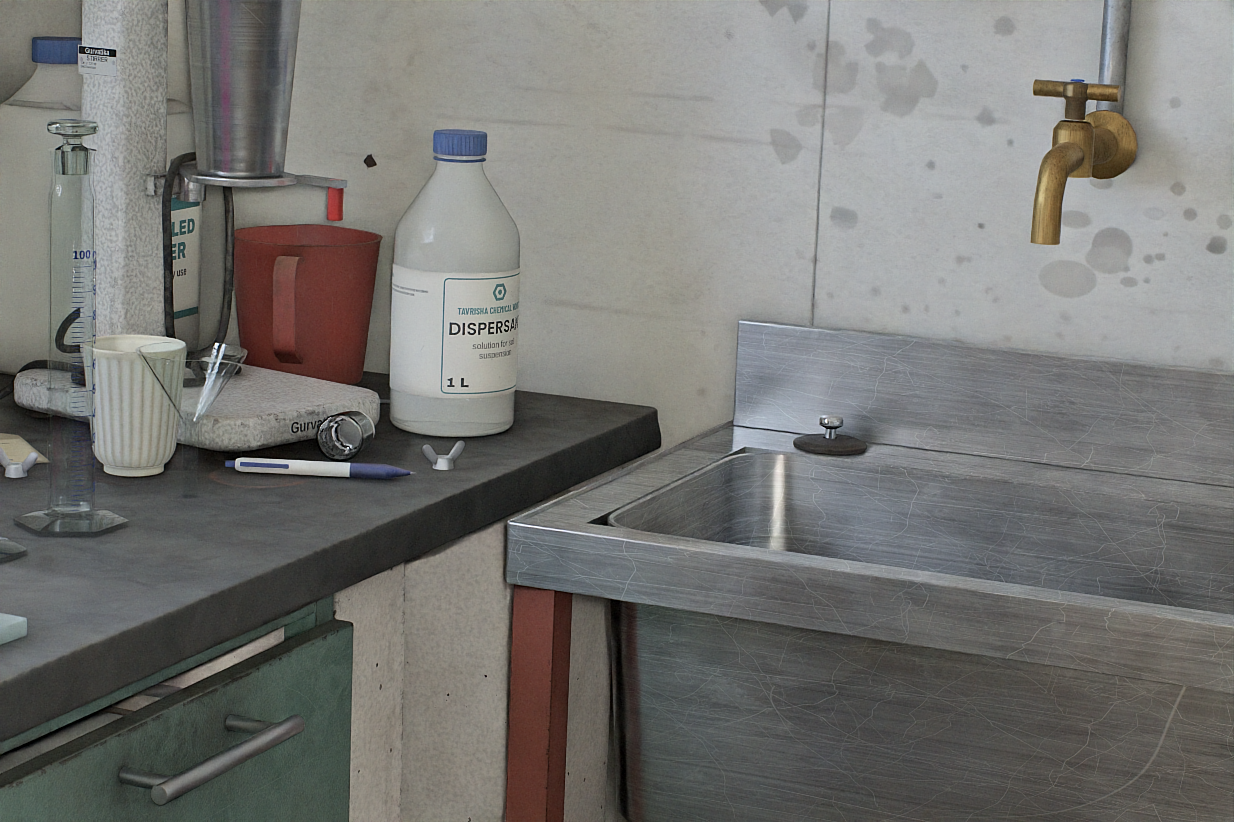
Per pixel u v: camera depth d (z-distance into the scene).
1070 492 2.107
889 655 1.858
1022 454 2.198
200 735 1.702
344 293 2.308
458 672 2.308
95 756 1.594
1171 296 2.146
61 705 1.527
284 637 1.877
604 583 1.883
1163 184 2.134
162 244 2.183
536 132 2.341
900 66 2.203
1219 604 2.071
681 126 2.287
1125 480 2.146
